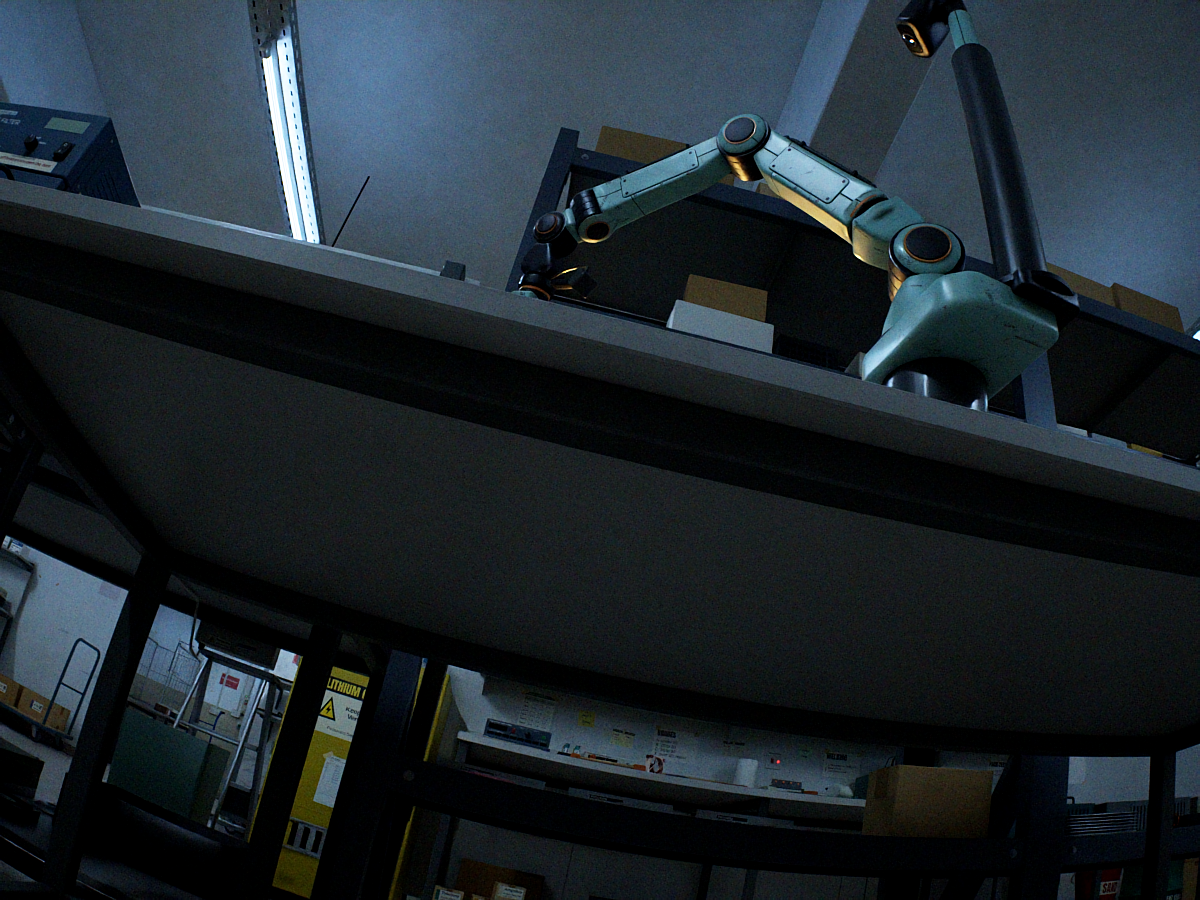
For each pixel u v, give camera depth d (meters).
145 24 3.188
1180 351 1.880
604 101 3.201
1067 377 2.175
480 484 0.643
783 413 0.483
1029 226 0.676
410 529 0.759
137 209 0.474
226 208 4.179
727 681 0.995
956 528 0.493
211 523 0.909
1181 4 2.155
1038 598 0.642
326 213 4.070
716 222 2.008
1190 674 0.784
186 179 4.037
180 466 0.777
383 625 1.063
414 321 0.481
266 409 0.619
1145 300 2.146
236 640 1.694
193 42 3.252
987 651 0.771
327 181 3.874
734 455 0.475
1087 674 0.807
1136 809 1.423
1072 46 2.465
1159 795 1.009
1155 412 2.203
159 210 1.559
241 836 4.773
